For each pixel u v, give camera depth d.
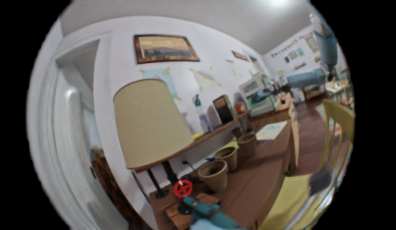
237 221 0.132
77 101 0.728
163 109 0.195
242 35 1.795
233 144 0.661
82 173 0.464
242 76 1.272
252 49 2.532
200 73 0.864
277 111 0.670
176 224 0.157
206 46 1.083
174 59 0.751
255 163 0.350
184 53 0.843
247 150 0.423
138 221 0.710
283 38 1.879
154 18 0.850
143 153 0.154
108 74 0.492
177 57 0.773
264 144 0.459
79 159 0.515
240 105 0.799
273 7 0.687
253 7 0.863
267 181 0.213
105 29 0.510
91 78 1.234
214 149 0.712
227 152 0.463
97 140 1.387
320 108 0.989
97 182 0.652
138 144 0.157
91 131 1.230
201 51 0.992
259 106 0.842
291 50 2.023
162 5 0.734
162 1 0.668
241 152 0.528
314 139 0.665
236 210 0.172
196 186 0.383
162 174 0.505
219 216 0.074
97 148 1.047
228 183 0.316
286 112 0.607
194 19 1.154
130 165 0.157
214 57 1.073
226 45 1.416
